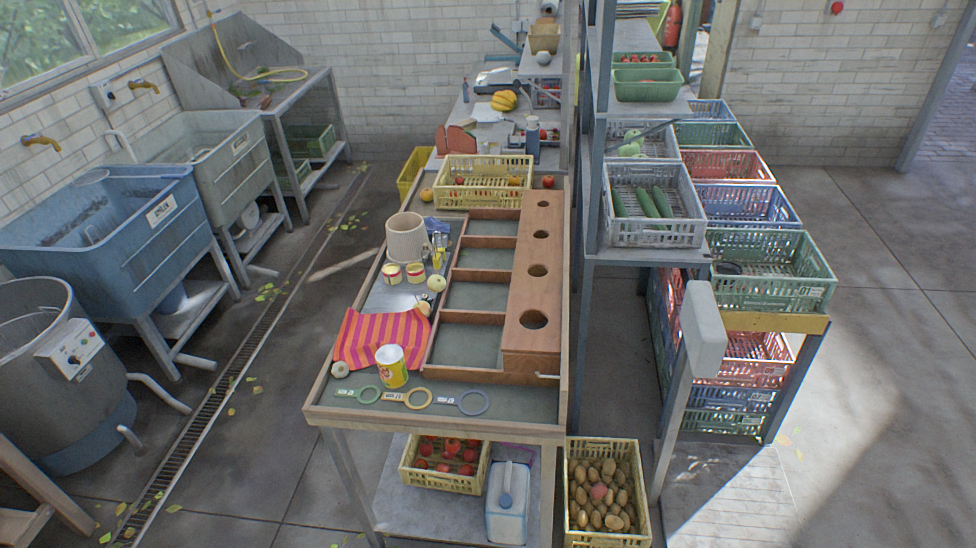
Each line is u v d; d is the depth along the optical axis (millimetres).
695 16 5330
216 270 3452
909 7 3370
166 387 2659
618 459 2179
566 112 2271
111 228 2811
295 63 4109
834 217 3535
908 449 2151
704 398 2129
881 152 3983
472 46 3914
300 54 4059
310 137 4404
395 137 4468
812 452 2171
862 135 3923
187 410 2455
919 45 3498
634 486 2073
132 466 2300
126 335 2746
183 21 3395
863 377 2461
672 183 1975
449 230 2071
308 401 1400
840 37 3537
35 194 2459
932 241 3262
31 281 2138
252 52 4092
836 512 1966
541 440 1319
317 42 4051
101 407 2110
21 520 1817
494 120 2945
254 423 2454
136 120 3045
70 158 2634
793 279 1691
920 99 3707
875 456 2137
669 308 2374
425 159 4267
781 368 1965
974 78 5474
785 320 1762
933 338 2625
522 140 2582
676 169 1936
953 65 3463
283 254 3556
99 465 2312
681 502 1953
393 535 2002
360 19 3899
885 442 2184
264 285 3293
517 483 1694
